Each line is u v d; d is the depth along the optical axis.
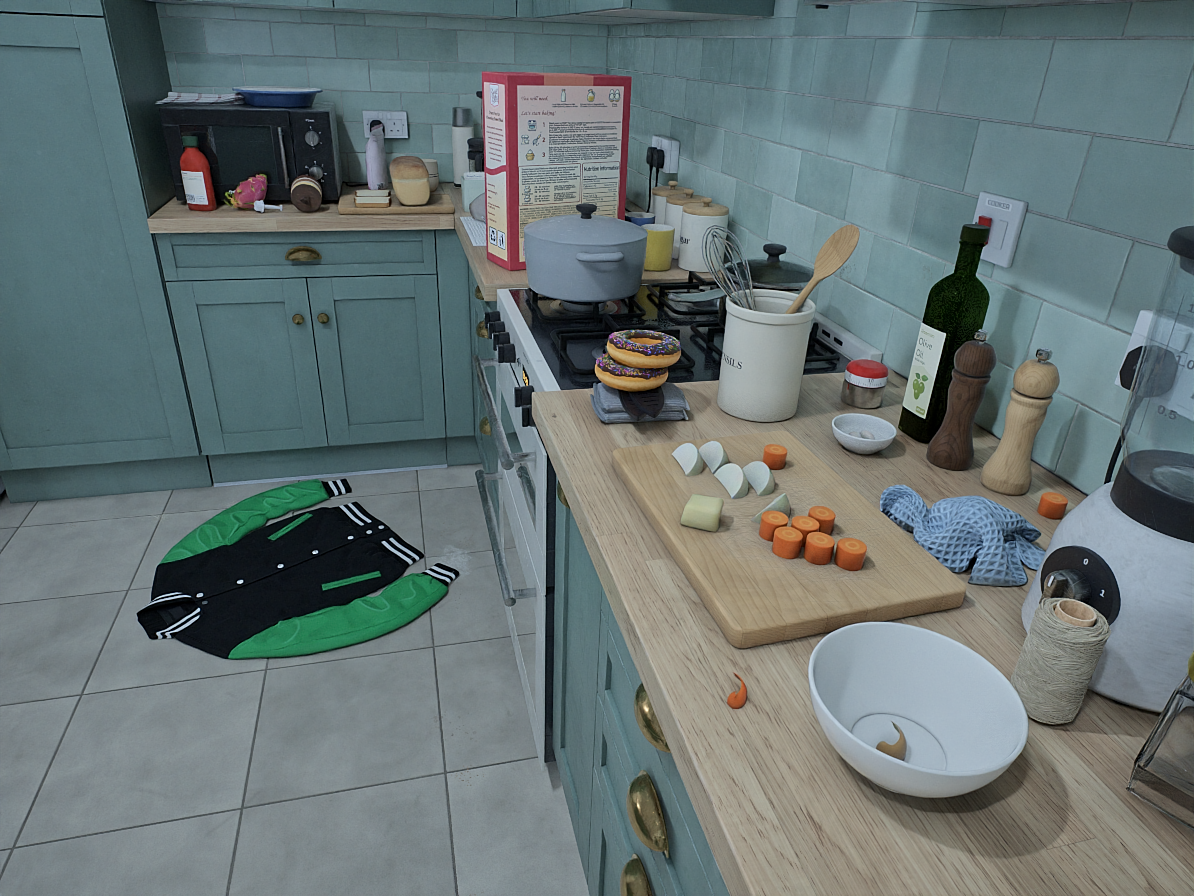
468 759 1.699
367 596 2.137
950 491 0.969
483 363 1.709
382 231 2.375
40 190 2.120
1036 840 0.538
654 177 2.442
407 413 2.664
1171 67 0.823
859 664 0.633
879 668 0.635
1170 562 0.603
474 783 1.644
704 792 0.568
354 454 2.745
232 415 2.521
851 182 1.407
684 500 0.882
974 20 1.088
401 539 2.406
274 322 2.424
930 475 1.004
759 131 1.736
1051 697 0.615
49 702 1.797
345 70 2.663
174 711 1.787
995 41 1.054
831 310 1.506
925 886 0.505
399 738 1.742
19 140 2.059
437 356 2.592
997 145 1.065
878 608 0.727
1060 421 0.999
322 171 2.389
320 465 2.732
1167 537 0.610
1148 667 0.624
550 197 1.797
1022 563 0.835
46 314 2.259
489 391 1.554
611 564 0.805
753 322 1.068
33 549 2.316
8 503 2.531
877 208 1.339
